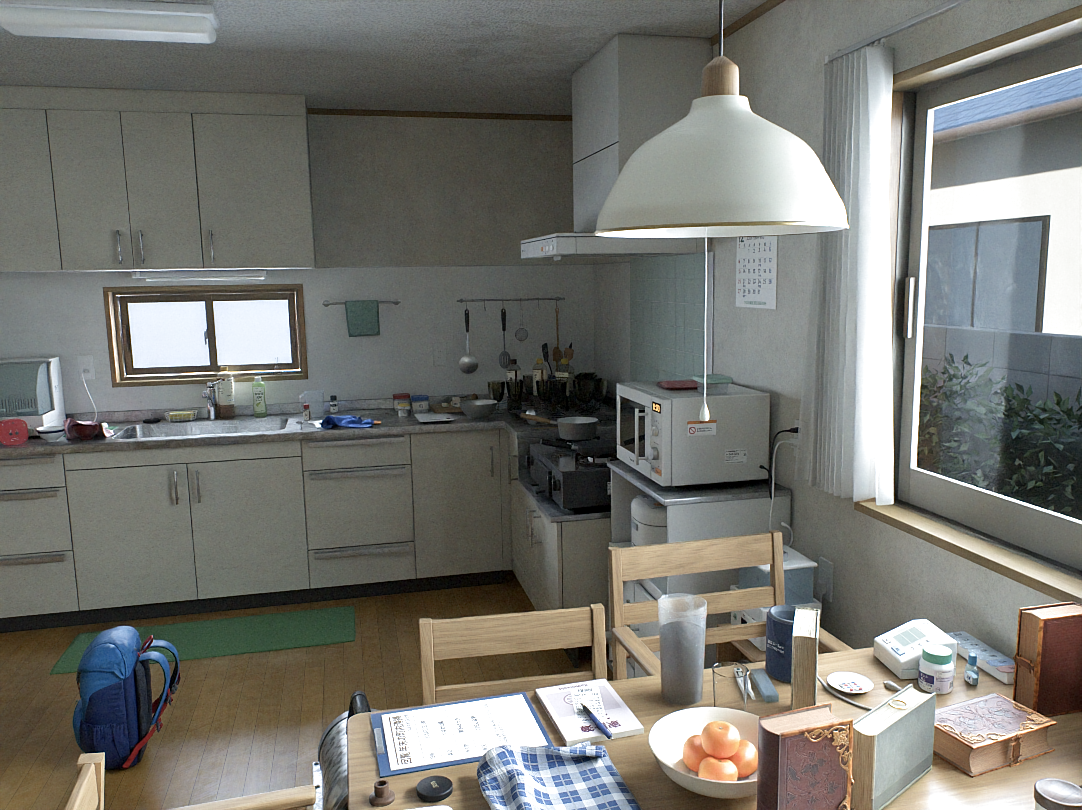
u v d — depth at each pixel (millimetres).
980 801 1385
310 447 4000
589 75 3486
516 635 1929
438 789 1418
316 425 4137
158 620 4014
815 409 2419
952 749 1491
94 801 1342
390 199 4555
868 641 2436
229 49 3260
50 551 3835
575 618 1952
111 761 2745
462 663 3513
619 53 3131
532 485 3691
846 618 2539
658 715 1673
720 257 3246
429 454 4170
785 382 2817
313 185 4455
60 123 3828
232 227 4056
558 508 3446
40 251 3884
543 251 3383
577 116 3686
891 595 2320
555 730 1624
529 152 4688
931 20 2048
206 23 2737
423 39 3168
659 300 3868
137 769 2785
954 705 1583
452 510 4237
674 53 3178
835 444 2330
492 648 1920
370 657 3583
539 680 1940
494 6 2797
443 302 4695
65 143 3844
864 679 1777
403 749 1559
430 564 4251
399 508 4174
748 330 3054
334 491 4089
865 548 2426
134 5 2673
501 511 4301
